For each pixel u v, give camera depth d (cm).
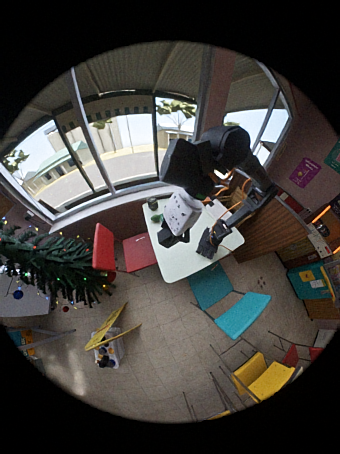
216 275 65.2
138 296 88.1
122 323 65.7
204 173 10.7
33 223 30.5
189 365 37.3
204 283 61.7
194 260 47.8
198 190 14.0
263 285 89.2
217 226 39.9
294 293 64.8
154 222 63.3
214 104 24.2
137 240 82.3
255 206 23.3
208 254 48.8
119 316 70.3
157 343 55.6
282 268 100.3
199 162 9.7
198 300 54.1
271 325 48.5
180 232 20.9
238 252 110.6
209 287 59.6
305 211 66.1
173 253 50.1
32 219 28.2
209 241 48.1
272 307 65.0
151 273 106.4
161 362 40.2
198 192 14.3
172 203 20.5
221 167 10.6
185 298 89.4
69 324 44.2
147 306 82.0
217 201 80.2
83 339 39.1
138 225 118.5
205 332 63.2
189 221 18.0
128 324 66.2
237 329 20.6
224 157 8.3
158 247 51.9
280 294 73.3
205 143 7.2
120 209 83.7
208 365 34.8
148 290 93.5
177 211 19.3
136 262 70.2
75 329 43.3
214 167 10.6
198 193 14.4
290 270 86.4
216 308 80.1
